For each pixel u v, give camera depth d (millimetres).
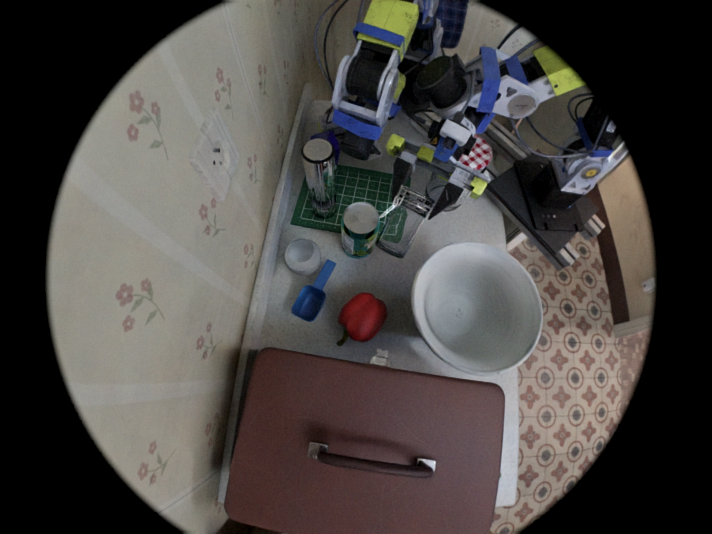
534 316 371
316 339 481
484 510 267
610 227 1472
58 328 126
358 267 529
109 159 154
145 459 205
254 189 422
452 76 316
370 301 442
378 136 419
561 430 1207
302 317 488
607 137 338
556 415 1233
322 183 452
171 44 179
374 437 294
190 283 274
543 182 509
